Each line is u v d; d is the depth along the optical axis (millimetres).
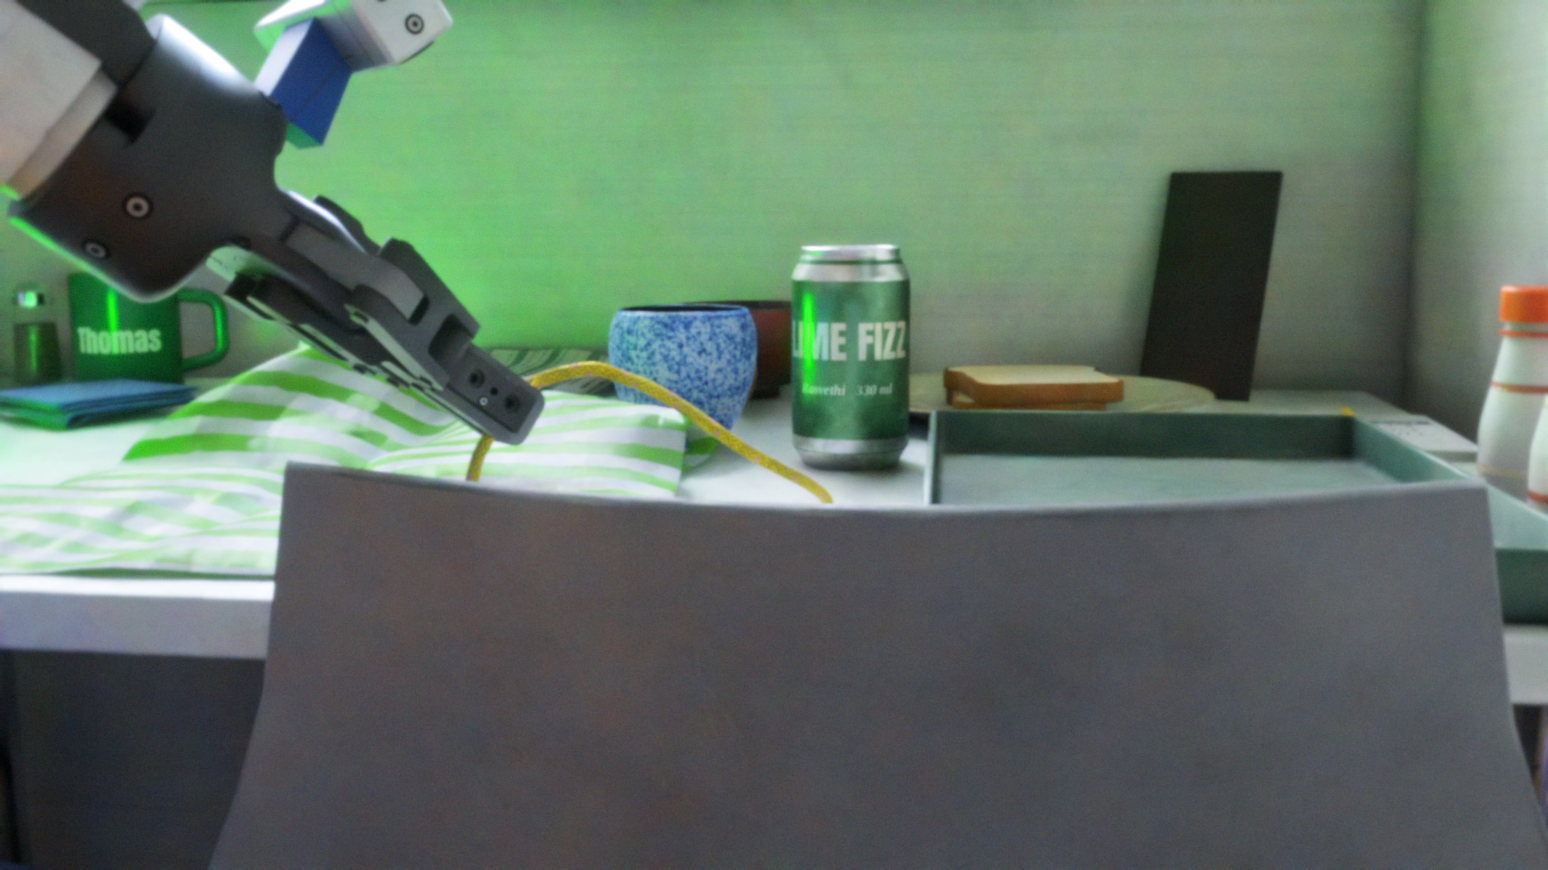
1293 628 387
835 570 382
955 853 406
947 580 380
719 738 403
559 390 1044
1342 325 1175
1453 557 389
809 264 816
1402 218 1157
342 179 1262
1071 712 391
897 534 377
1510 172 941
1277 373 1187
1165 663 387
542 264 1251
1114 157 1178
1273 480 773
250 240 435
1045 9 1168
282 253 437
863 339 808
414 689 424
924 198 1202
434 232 1258
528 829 426
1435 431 916
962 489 753
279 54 471
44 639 578
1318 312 1176
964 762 397
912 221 1206
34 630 578
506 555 401
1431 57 1109
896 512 379
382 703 430
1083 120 1177
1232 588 382
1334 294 1172
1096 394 970
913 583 381
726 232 1227
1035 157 1186
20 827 1307
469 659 415
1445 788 407
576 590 398
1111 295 1195
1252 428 847
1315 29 1144
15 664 1372
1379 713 398
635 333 876
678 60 1211
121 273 435
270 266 443
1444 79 1078
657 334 869
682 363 870
